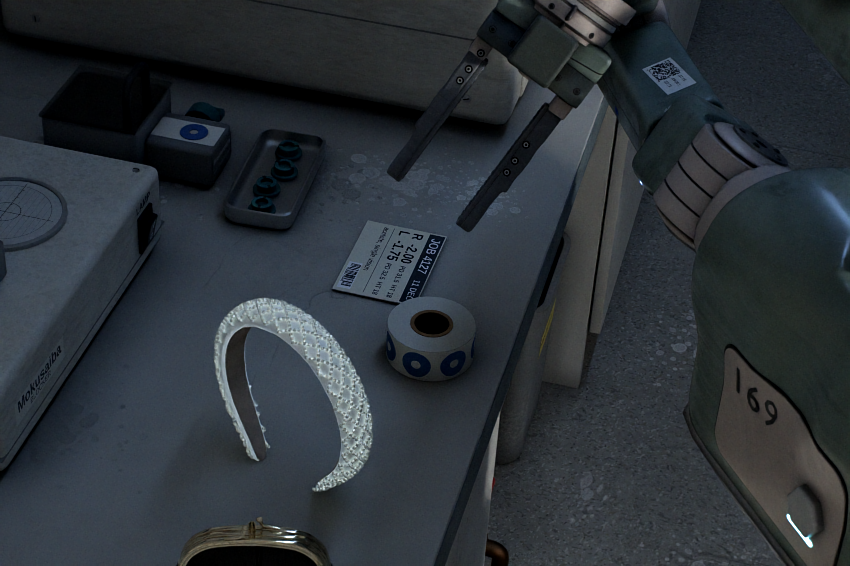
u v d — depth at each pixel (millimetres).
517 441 2566
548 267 1522
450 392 1346
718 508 2543
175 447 1283
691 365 2792
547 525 2498
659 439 2652
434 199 1546
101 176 1407
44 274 1304
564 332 2675
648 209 3124
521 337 1431
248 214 1490
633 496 2553
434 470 1278
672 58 1247
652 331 2854
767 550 2482
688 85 1222
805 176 1074
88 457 1270
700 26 3653
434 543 1221
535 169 1591
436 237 1497
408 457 1287
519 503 2530
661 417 2691
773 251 1032
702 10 3708
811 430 1005
